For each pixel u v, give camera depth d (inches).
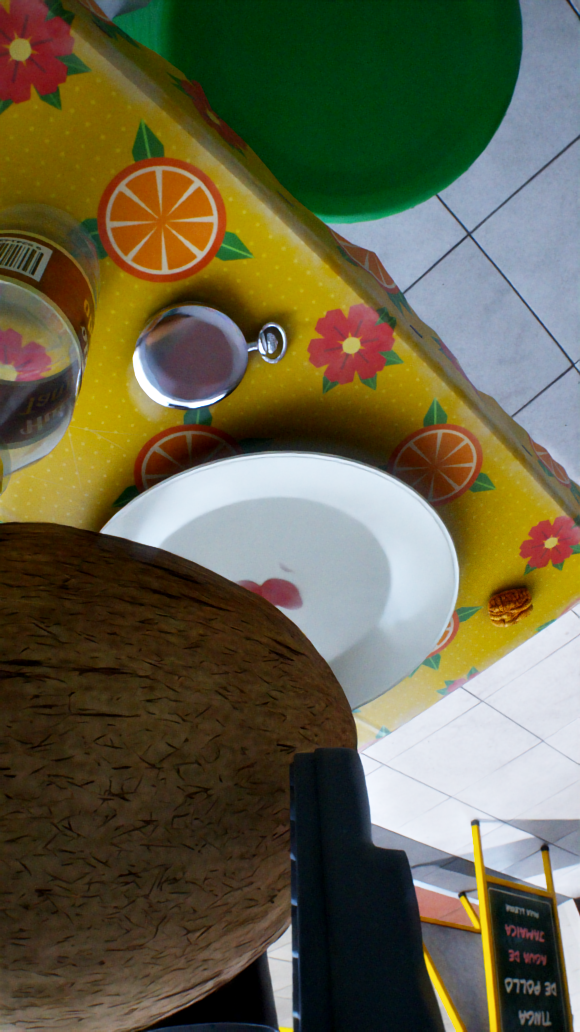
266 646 5.40
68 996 3.95
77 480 14.46
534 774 81.44
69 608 4.64
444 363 14.62
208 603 5.36
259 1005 14.18
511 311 45.88
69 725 4.12
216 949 4.48
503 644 19.28
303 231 12.12
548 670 69.30
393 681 18.26
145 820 4.13
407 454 15.13
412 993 2.59
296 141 22.03
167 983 4.30
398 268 43.27
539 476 15.99
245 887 4.54
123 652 4.55
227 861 4.43
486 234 42.55
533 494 16.24
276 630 5.67
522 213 41.96
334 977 2.69
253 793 4.65
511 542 17.04
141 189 11.30
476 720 72.63
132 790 4.15
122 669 4.47
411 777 77.73
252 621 5.53
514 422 17.39
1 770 3.89
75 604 4.68
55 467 14.21
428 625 17.32
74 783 4.00
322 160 22.49
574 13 35.04
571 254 43.89
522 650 66.75
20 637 4.35
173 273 12.23
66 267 9.55
